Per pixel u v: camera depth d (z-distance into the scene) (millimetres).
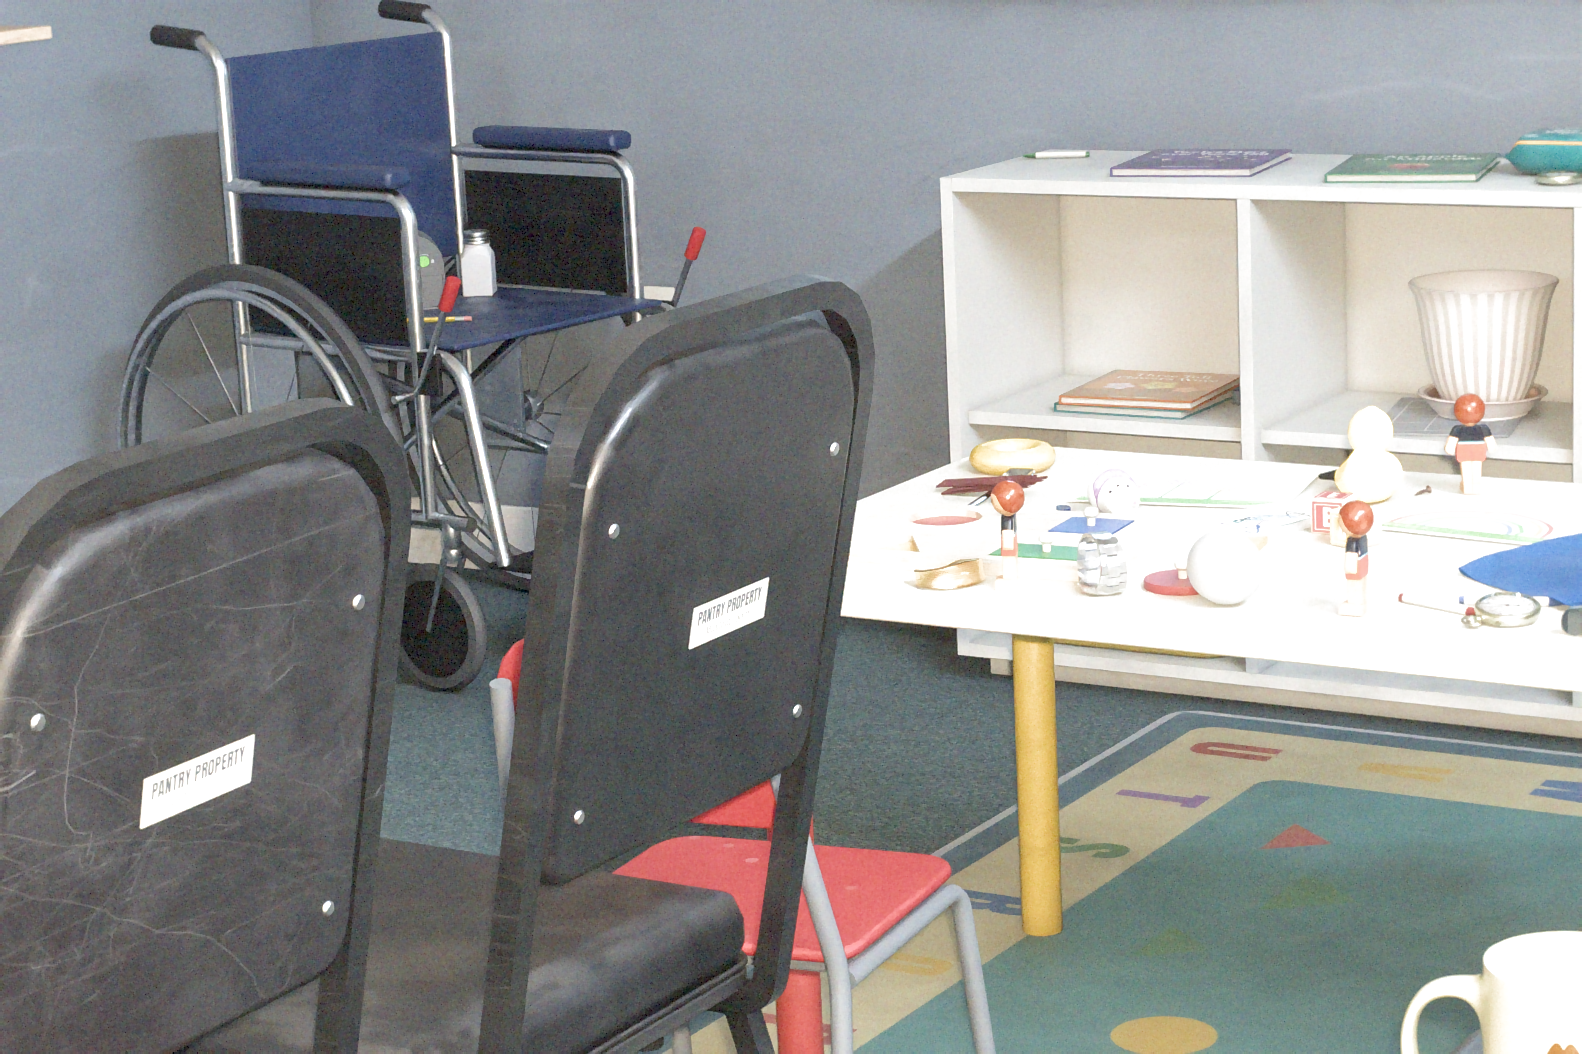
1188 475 3451
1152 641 2897
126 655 1745
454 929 2405
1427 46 4514
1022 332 4761
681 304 5227
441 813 4236
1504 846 3896
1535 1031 1857
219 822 1857
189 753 1816
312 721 1908
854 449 2311
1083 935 3670
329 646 1902
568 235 5086
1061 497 3389
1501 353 4344
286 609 1856
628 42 5177
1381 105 4565
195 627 1789
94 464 1705
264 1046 2226
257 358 4902
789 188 5081
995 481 3395
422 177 5154
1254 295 4369
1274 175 4413
